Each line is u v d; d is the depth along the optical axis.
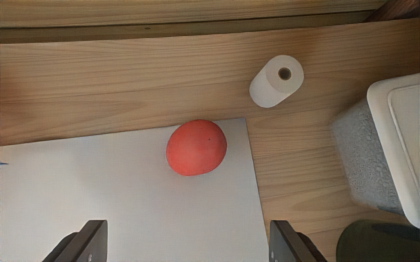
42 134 0.327
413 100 0.288
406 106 0.286
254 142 0.365
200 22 0.422
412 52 0.427
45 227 0.309
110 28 0.404
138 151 0.337
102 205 0.321
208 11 0.399
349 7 0.452
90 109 0.340
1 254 0.299
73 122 0.334
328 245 0.357
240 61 0.381
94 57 0.351
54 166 0.320
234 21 0.434
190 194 0.338
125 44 0.360
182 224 0.331
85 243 0.116
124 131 0.341
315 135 0.380
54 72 0.340
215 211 0.339
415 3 0.414
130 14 0.380
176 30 0.433
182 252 0.326
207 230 0.334
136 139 0.339
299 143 0.375
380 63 0.415
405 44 0.427
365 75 0.408
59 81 0.340
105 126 0.339
